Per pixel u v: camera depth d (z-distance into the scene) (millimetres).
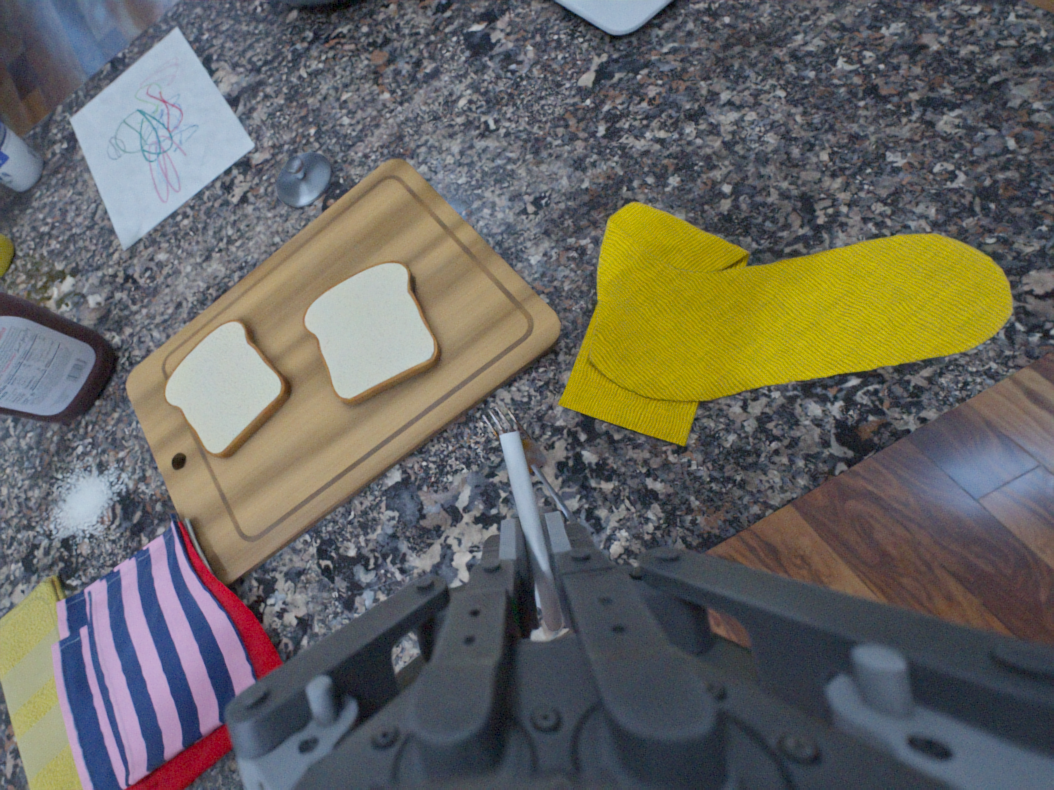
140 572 395
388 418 351
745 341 301
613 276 328
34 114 2375
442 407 340
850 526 972
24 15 2681
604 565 99
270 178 474
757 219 321
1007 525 900
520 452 144
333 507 350
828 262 298
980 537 908
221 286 458
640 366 314
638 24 369
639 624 68
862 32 331
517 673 72
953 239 282
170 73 572
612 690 53
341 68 483
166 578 380
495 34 432
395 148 434
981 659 53
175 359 431
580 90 389
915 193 296
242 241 464
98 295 510
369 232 399
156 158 538
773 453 284
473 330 347
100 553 421
